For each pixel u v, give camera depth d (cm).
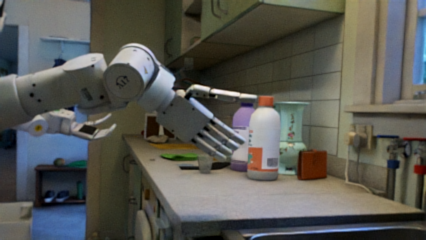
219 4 161.7
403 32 120.0
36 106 71.1
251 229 78.9
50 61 462.0
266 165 125.4
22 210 209.1
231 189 109.3
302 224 83.5
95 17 320.8
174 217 83.0
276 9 137.5
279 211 86.4
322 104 151.2
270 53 200.2
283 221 82.2
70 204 457.8
